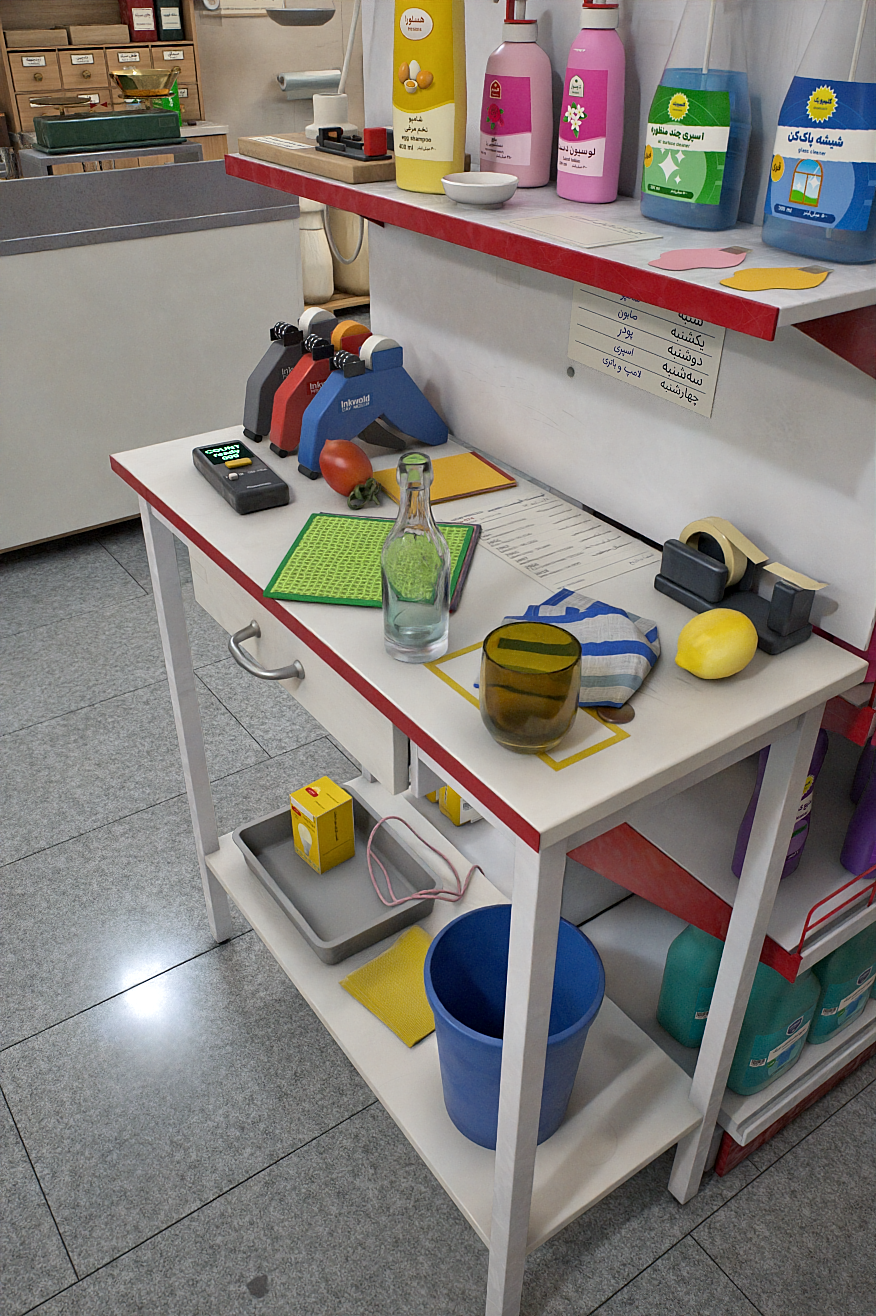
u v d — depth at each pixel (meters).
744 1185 1.464
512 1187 1.070
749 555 0.962
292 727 2.348
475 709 0.883
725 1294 1.342
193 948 1.817
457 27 0.932
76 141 2.531
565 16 1.001
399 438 1.333
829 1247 1.391
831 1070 1.473
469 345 1.293
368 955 1.526
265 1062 1.628
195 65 4.390
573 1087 1.347
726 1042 1.234
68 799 2.141
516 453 1.285
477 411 1.324
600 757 0.830
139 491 1.286
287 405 1.297
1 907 1.894
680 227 0.887
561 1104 1.253
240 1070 1.616
